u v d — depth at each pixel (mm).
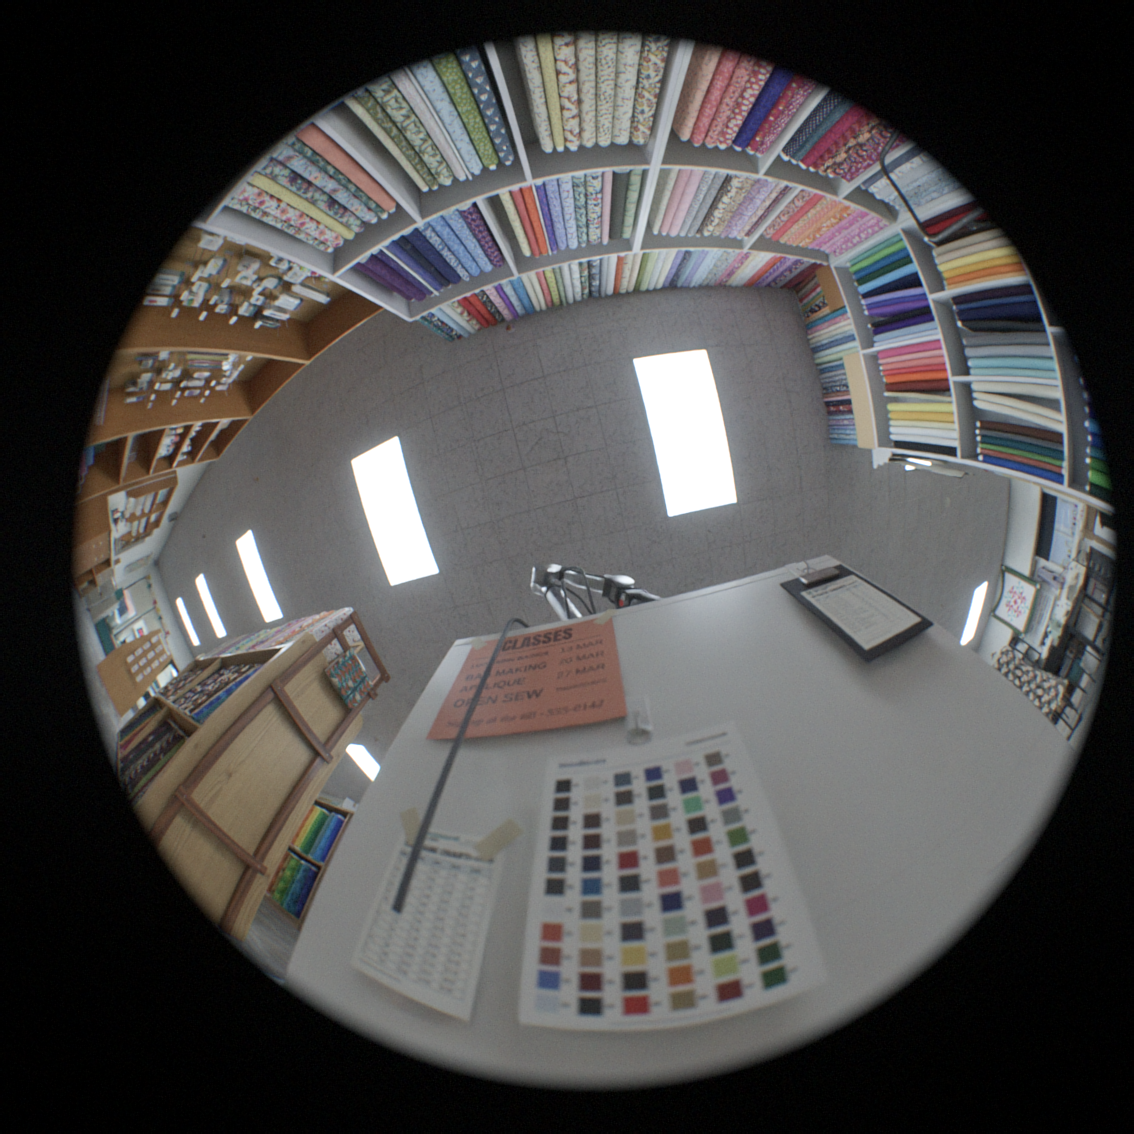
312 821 1503
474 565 2454
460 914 106
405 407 2042
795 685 242
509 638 463
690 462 2190
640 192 735
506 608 2572
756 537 2371
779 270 1359
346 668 1283
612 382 2022
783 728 206
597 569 2460
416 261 850
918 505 2223
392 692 2944
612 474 2235
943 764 97
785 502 2274
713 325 1849
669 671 318
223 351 591
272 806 555
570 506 2308
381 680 1564
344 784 3942
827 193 460
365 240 594
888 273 737
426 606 2580
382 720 3123
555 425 2121
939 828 61
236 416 1205
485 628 2638
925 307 641
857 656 237
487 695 341
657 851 136
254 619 2741
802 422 2060
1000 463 566
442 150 298
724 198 707
